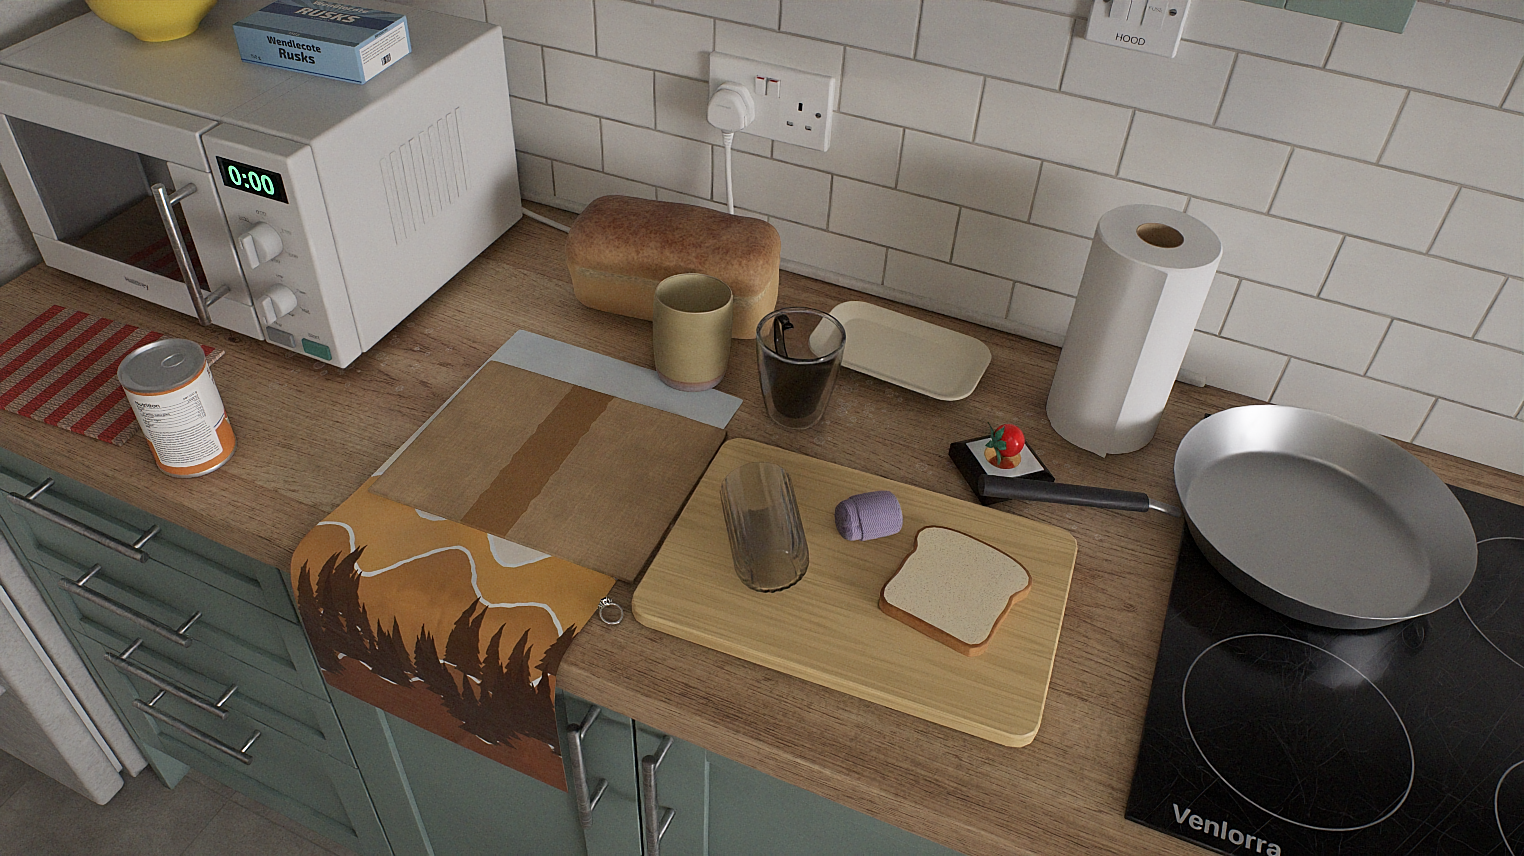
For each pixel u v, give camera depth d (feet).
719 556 3.152
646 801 3.117
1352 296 3.494
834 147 3.944
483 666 3.007
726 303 3.725
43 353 3.771
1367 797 2.678
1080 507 3.430
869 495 3.191
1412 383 3.589
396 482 3.369
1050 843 2.586
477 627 2.986
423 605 3.034
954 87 3.618
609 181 4.463
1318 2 2.088
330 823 4.946
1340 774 2.726
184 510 3.298
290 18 3.599
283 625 3.762
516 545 3.210
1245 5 3.098
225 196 3.392
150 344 3.284
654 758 3.003
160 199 3.309
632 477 3.420
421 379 3.766
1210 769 2.727
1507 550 3.332
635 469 3.447
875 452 3.582
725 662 2.942
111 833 5.558
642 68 4.065
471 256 4.213
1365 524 3.376
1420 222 3.263
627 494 3.364
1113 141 3.510
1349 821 2.628
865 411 3.732
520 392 3.707
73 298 4.041
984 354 3.921
